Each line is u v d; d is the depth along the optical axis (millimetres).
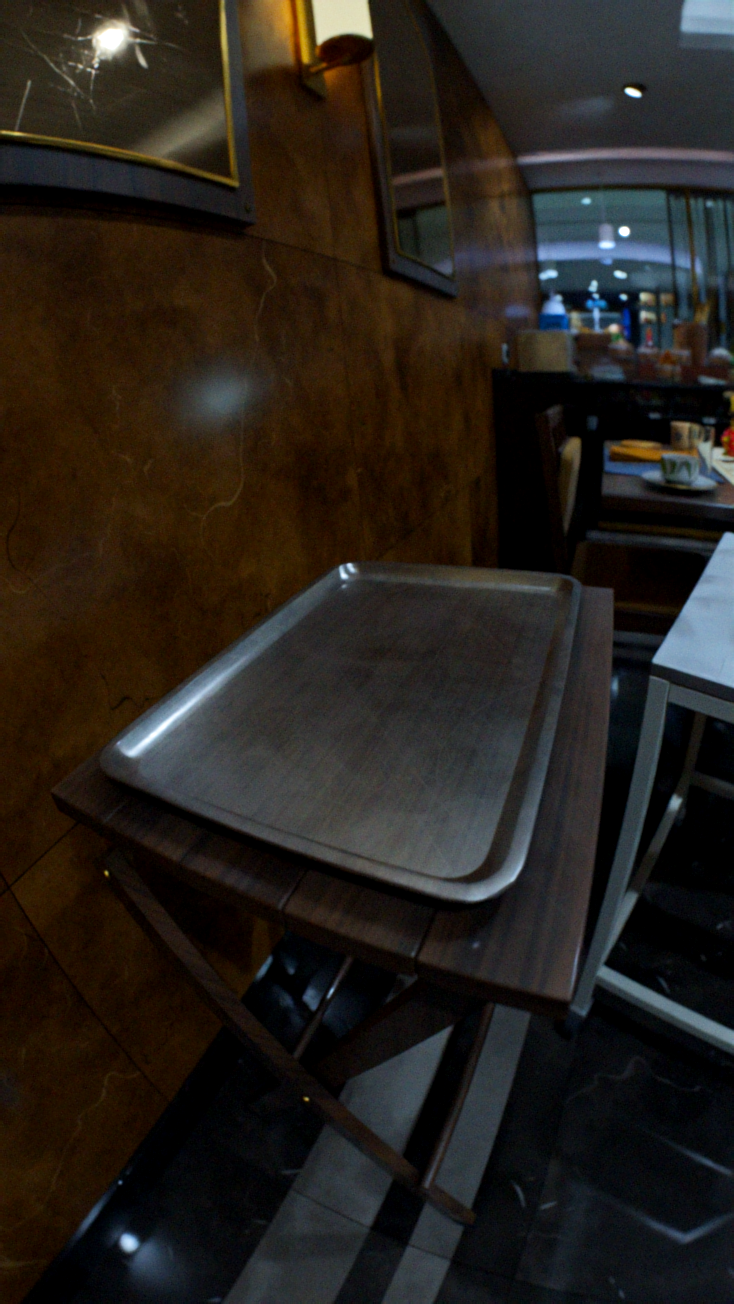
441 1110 712
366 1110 726
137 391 548
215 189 561
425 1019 313
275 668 509
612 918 640
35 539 458
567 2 1073
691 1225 436
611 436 3064
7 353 390
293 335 812
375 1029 351
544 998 210
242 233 655
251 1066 809
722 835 1100
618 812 1249
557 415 1355
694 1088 631
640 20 1076
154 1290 440
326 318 896
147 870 634
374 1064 385
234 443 720
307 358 859
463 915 256
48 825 493
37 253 388
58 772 505
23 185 334
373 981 956
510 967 225
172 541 636
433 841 300
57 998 491
